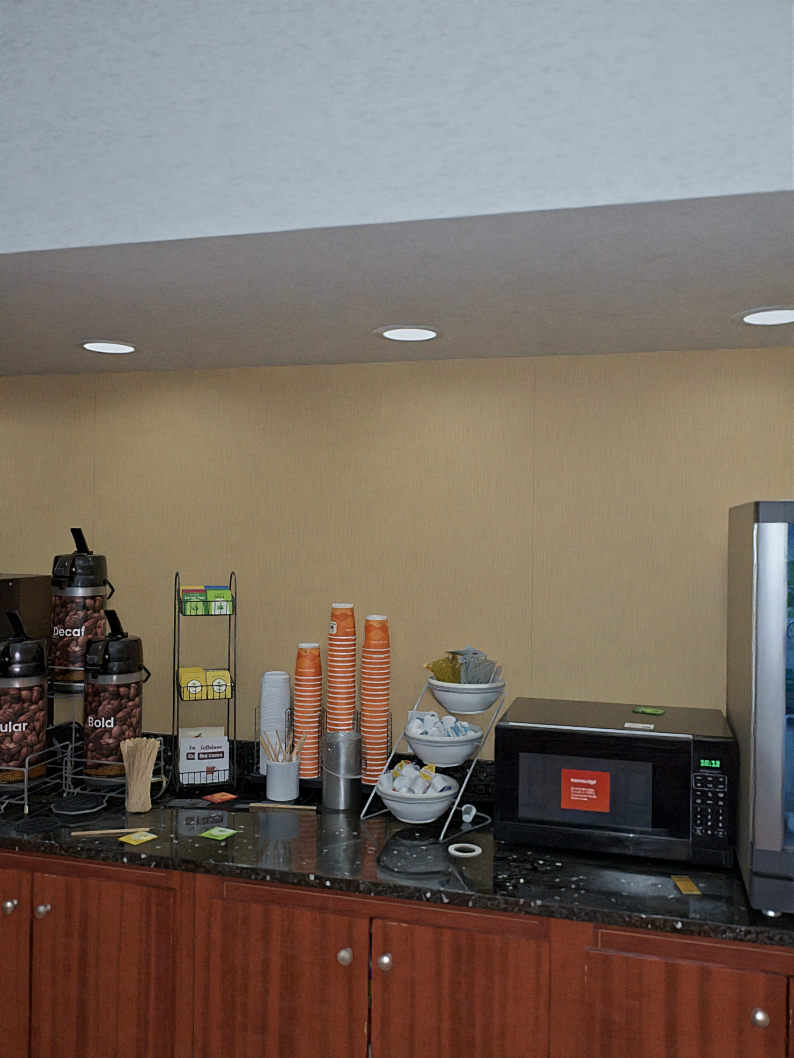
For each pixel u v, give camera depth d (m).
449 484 2.503
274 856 1.991
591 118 1.309
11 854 2.125
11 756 2.296
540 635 2.433
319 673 2.515
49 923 2.070
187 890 1.999
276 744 2.376
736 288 1.741
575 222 1.381
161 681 2.734
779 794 1.688
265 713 2.526
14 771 2.298
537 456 2.439
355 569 2.574
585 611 2.402
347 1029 1.878
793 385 2.271
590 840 1.997
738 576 2.000
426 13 1.376
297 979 1.908
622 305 1.883
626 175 1.295
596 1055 1.744
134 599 2.761
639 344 2.272
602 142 1.305
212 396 2.697
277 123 1.440
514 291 1.784
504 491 2.462
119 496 2.778
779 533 1.692
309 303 1.901
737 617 2.011
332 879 1.881
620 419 2.382
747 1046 1.672
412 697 2.526
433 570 2.513
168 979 1.989
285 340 2.281
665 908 1.743
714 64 1.265
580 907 1.747
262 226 1.445
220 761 2.518
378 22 1.396
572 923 1.777
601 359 2.397
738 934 1.670
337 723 2.471
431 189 1.371
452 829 2.186
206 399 2.703
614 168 1.300
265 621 2.646
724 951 1.702
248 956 1.939
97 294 1.850
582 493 2.407
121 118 1.515
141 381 2.761
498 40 1.346
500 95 1.345
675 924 1.700
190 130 1.480
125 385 2.776
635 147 1.292
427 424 2.521
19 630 2.388
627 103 1.296
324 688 2.595
